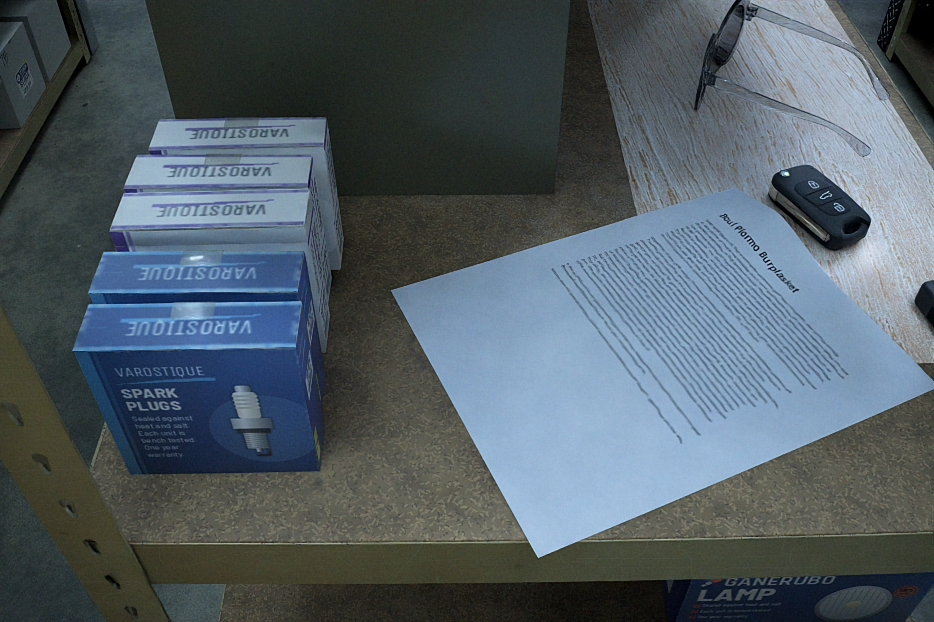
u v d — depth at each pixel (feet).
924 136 2.387
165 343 1.385
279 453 1.578
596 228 2.102
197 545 1.524
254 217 1.600
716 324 1.881
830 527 1.541
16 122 7.203
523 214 2.142
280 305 1.448
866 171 2.267
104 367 1.402
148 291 1.467
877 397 1.744
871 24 9.082
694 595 2.269
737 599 2.290
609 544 1.536
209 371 1.416
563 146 2.339
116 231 1.580
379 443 1.669
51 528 1.463
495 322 1.886
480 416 1.712
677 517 1.557
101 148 7.485
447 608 2.506
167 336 1.396
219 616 2.487
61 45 7.989
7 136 7.166
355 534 1.533
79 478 1.357
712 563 1.591
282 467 1.609
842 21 2.844
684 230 2.095
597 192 2.203
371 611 2.499
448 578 1.615
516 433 1.683
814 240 2.075
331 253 1.965
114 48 8.682
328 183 1.831
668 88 2.539
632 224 2.111
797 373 1.786
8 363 1.164
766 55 2.678
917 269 2.006
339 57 1.918
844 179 2.243
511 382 1.771
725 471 1.622
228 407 1.482
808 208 2.068
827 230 2.027
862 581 2.232
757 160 2.297
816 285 1.964
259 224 1.587
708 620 2.376
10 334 1.124
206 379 1.429
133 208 1.619
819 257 2.033
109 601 1.653
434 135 2.066
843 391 1.754
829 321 1.887
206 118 2.022
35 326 6.020
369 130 2.053
